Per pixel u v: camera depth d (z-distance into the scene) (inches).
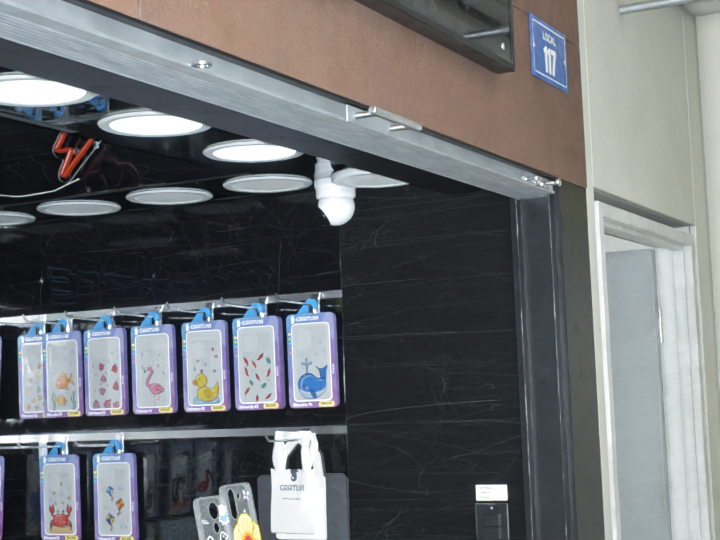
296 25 71.13
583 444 106.19
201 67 62.43
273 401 116.27
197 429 121.12
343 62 75.46
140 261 125.31
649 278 140.84
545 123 103.92
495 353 108.38
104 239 127.43
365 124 77.01
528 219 106.88
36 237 131.30
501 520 106.95
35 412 129.06
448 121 87.63
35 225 131.46
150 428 123.51
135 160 114.07
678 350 140.26
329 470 114.64
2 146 121.07
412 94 83.12
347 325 114.78
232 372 119.81
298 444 115.52
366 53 78.05
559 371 104.20
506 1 94.88
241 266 120.13
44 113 84.90
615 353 141.83
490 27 91.81
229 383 119.24
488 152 93.62
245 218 120.28
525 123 100.08
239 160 102.50
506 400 107.67
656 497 138.92
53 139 118.39
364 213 114.76
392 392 112.39
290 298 118.02
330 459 114.67
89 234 128.30
